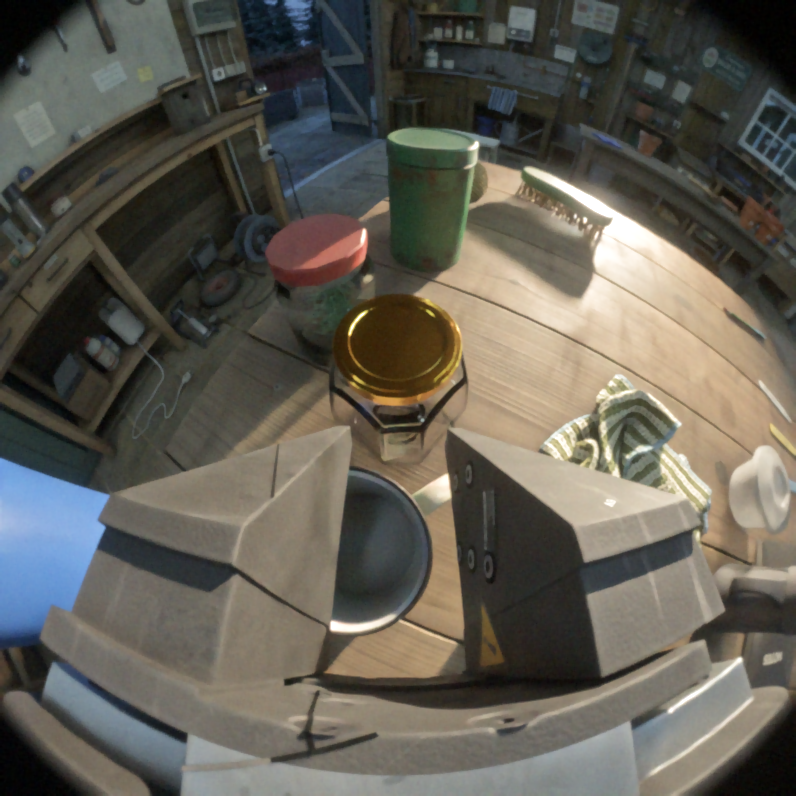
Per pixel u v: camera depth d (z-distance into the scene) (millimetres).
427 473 223
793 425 208
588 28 995
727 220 634
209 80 796
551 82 1733
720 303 325
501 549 52
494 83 1785
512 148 2543
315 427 242
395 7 1218
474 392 252
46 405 805
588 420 227
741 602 100
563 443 217
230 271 1425
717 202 643
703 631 128
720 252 960
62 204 536
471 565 69
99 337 993
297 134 2976
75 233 521
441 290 305
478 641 56
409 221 265
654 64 938
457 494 95
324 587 66
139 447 1055
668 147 1575
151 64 496
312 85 3842
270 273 1494
